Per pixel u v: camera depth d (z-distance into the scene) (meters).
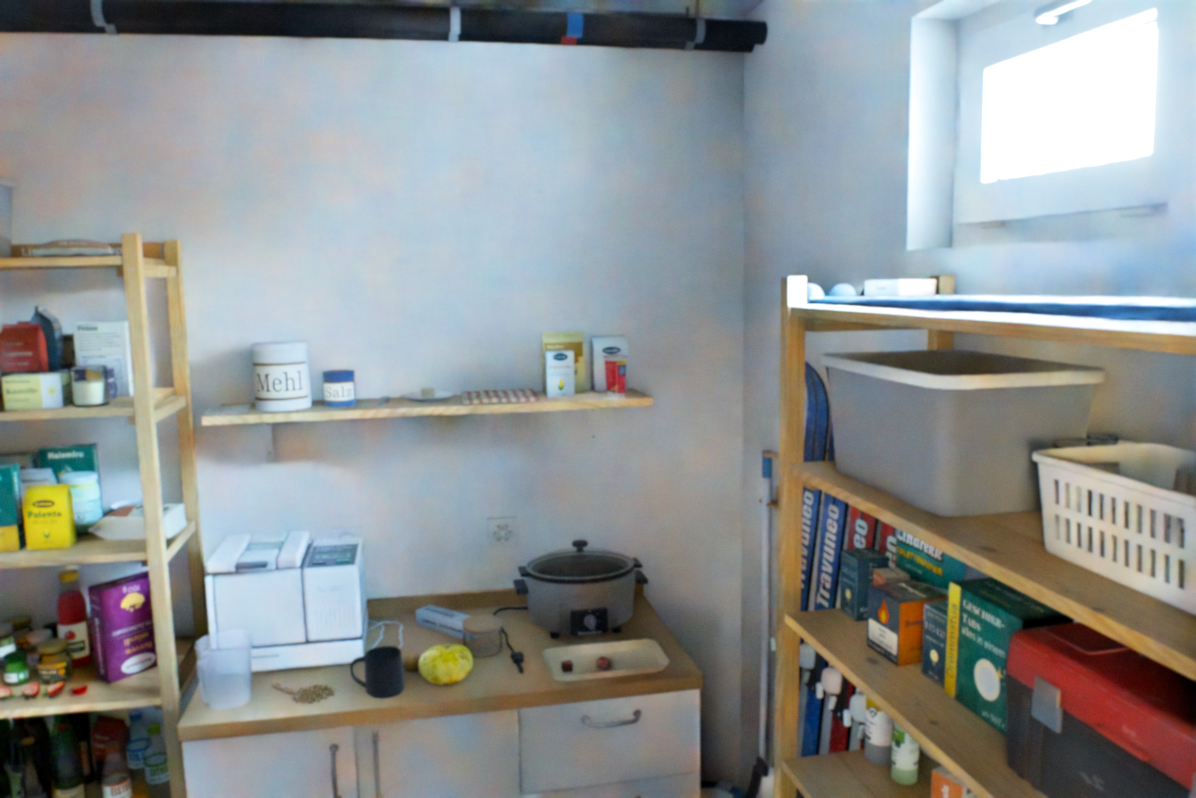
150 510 2.067
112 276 2.352
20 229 2.292
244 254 2.412
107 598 2.183
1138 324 0.900
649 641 2.344
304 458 2.512
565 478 2.671
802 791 1.605
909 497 1.307
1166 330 0.804
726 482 2.776
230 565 2.156
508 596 2.661
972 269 1.594
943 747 1.168
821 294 1.649
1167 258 1.171
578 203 2.576
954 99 1.783
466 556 2.641
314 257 2.450
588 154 2.564
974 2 1.644
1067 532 1.091
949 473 1.224
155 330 2.390
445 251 2.518
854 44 1.973
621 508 2.718
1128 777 0.914
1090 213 1.439
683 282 2.668
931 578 1.508
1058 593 0.935
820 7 2.124
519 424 2.623
